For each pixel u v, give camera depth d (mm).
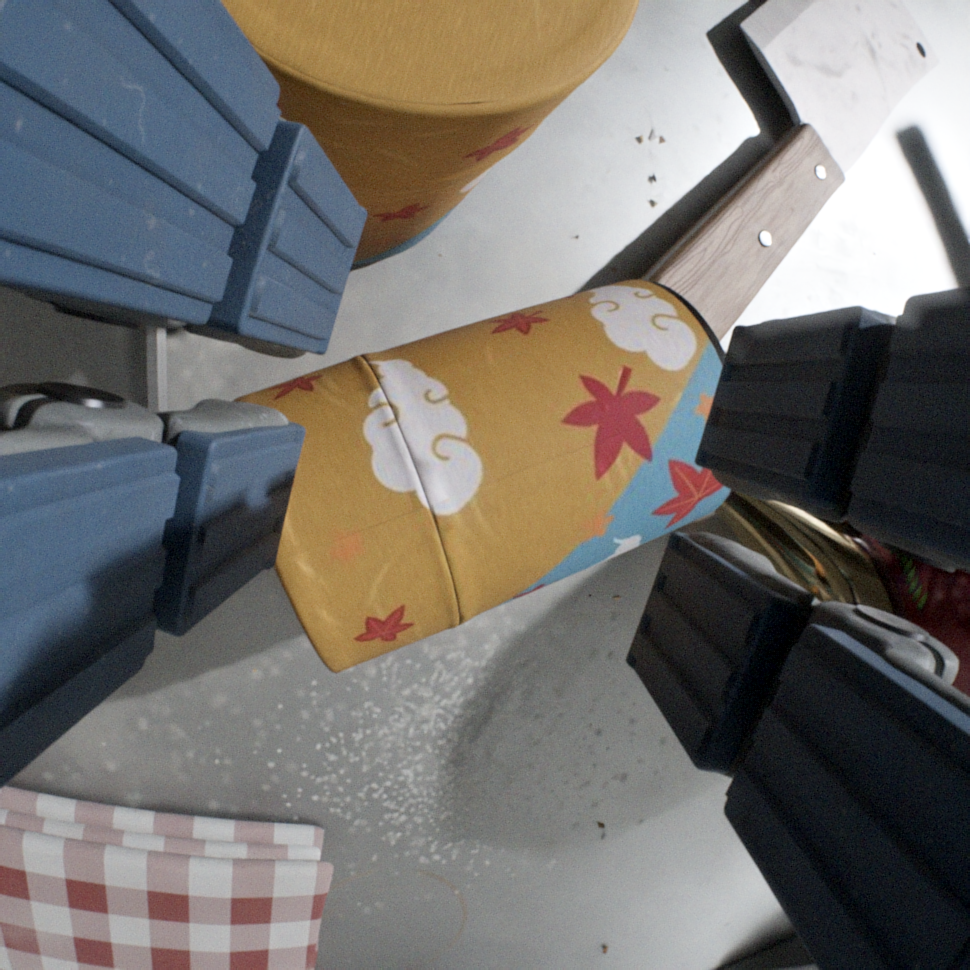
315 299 65
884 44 225
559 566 149
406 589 132
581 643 233
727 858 286
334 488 124
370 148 88
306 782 211
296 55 69
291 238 50
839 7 214
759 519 208
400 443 128
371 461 126
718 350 147
